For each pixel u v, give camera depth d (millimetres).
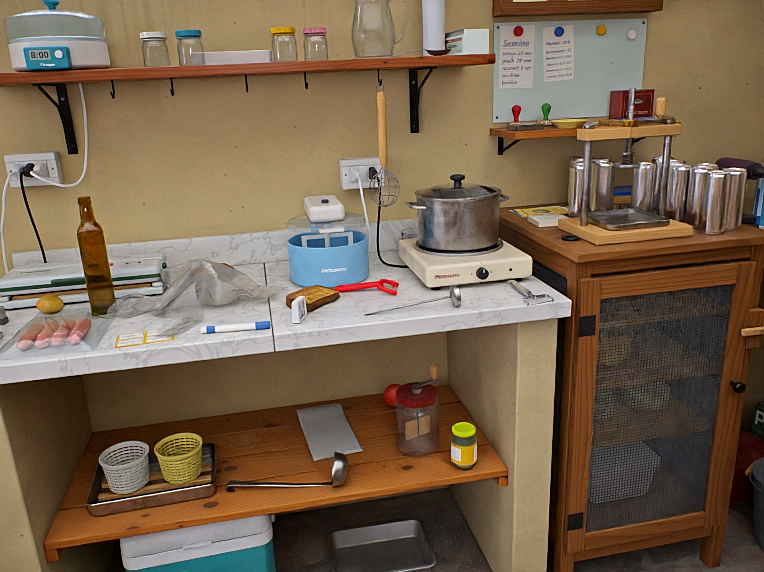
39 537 1422
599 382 1633
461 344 1919
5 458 1321
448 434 1795
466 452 1600
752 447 2166
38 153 1631
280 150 1797
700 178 1576
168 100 1702
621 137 1502
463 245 1583
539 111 1909
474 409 1859
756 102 2049
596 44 1884
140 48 1653
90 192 1730
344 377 2042
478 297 1480
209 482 1617
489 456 1682
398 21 1759
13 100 1630
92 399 1899
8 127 1645
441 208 1565
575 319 1499
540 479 1613
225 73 1478
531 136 1731
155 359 1282
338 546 1977
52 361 1243
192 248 1804
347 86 1783
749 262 1525
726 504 1769
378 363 2051
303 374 2011
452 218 1563
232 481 1579
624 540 1704
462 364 1930
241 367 1962
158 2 1630
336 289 1557
